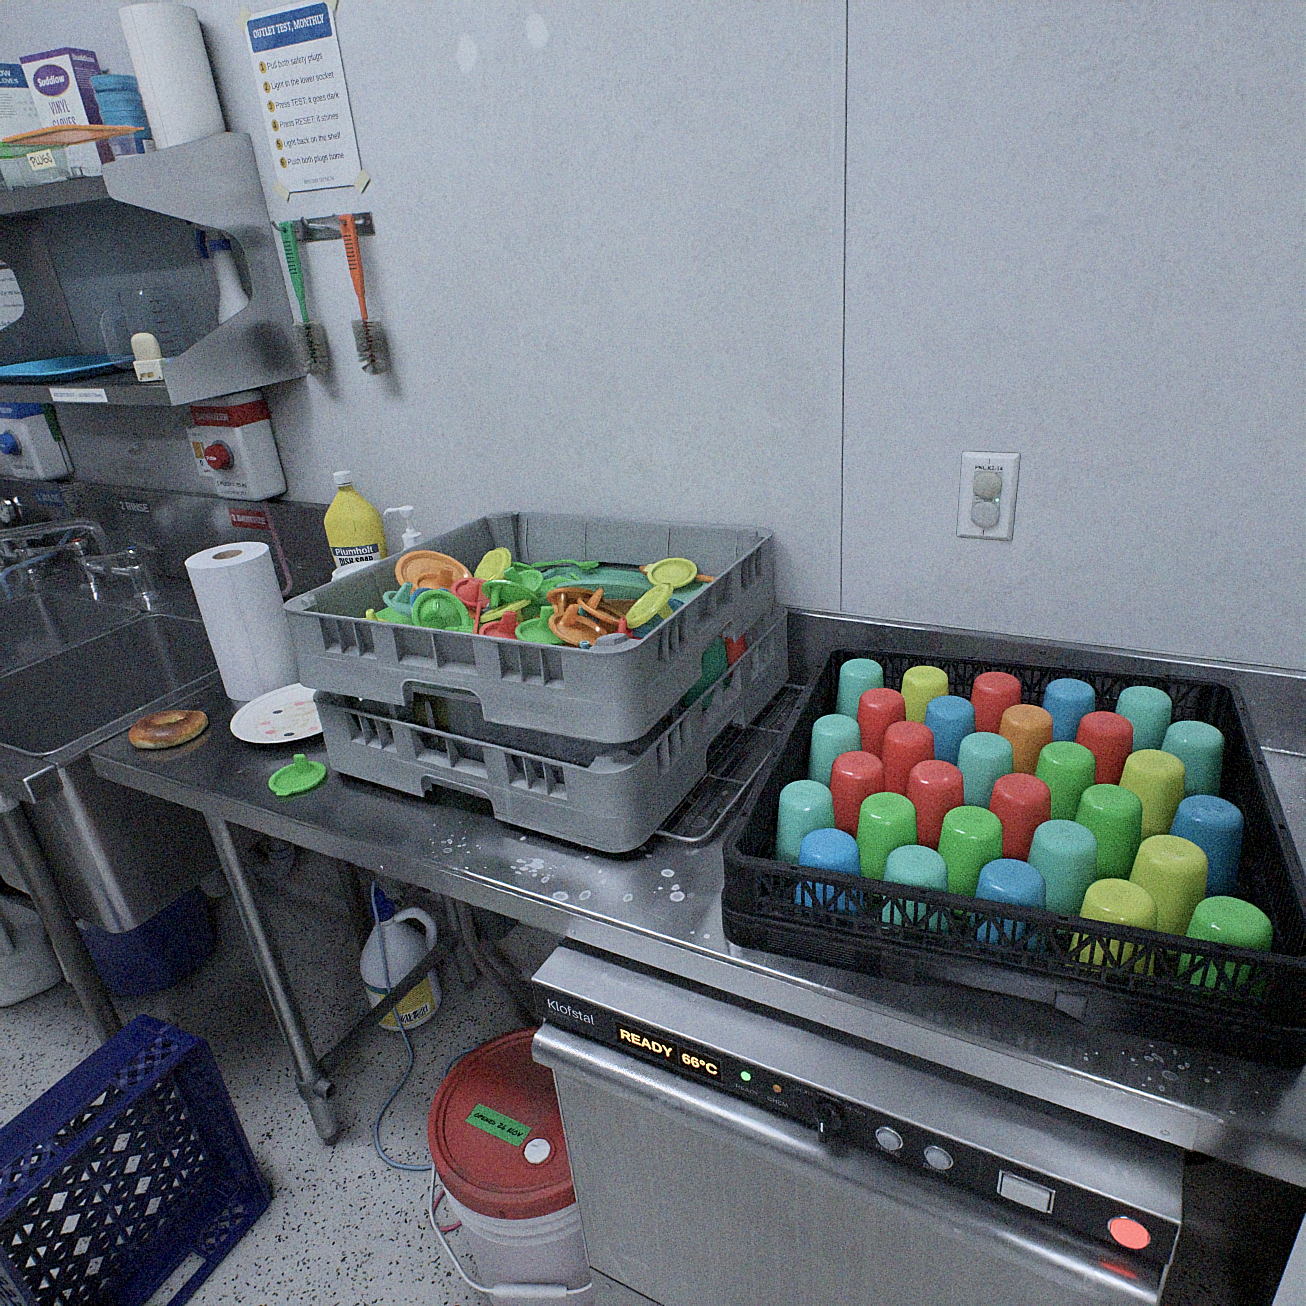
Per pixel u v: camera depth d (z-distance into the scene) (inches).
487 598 48.54
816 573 52.74
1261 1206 56.04
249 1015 82.13
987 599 48.54
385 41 51.77
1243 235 37.12
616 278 51.05
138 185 53.35
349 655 43.48
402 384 61.73
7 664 80.45
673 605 44.02
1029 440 44.25
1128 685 44.43
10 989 84.98
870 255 44.21
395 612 49.17
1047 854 33.35
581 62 46.99
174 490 78.40
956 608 49.57
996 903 30.50
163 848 61.61
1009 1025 30.86
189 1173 65.33
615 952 37.77
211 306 67.28
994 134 39.75
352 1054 77.20
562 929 38.85
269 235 61.35
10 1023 83.64
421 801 46.18
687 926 36.45
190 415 73.77
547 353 55.24
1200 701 43.15
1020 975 30.77
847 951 33.21
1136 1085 28.43
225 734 54.45
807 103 42.76
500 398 58.31
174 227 65.83
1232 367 39.14
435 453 62.89
